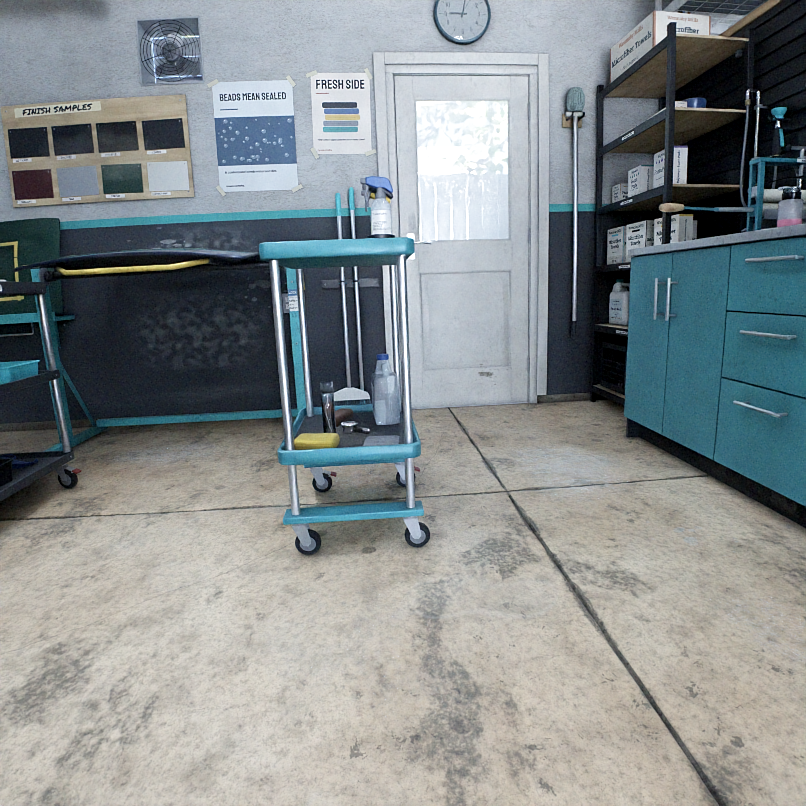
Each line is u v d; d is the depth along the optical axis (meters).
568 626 1.120
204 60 2.735
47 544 1.577
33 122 2.711
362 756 0.813
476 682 0.968
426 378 3.230
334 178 2.925
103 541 1.593
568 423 2.793
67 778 0.768
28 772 0.776
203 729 0.872
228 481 2.099
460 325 3.182
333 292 3.058
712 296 1.769
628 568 1.340
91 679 0.992
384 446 1.405
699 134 2.619
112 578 1.374
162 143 2.793
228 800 0.738
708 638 1.050
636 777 0.750
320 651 1.071
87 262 2.429
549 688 0.943
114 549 1.539
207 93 2.773
